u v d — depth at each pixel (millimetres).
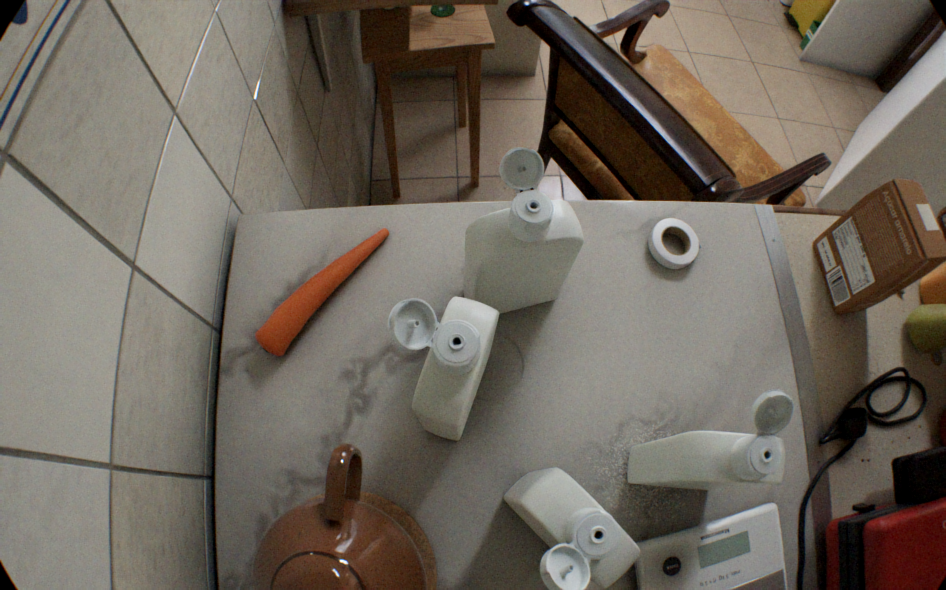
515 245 358
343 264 476
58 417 230
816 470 439
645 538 418
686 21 1956
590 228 523
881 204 406
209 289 465
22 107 196
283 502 417
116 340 302
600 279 504
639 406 460
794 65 1923
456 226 517
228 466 424
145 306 344
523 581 402
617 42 1863
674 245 521
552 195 1584
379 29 1024
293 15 664
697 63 1854
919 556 312
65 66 226
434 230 515
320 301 466
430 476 432
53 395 228
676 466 333
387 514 369
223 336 467
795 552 410
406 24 1032
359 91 1366
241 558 395
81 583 220
